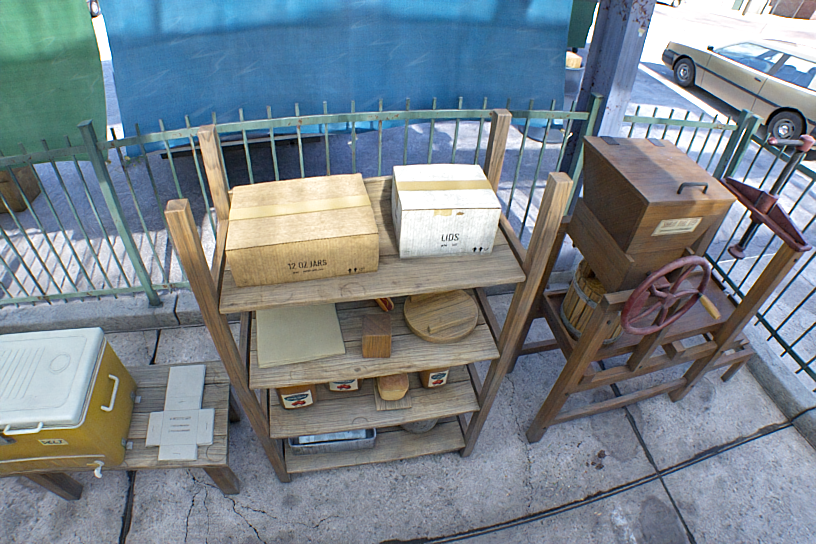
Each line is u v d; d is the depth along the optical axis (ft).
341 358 4.469
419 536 5.486
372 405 5.342
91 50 5.498
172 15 5.626
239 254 3.296
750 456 6.215
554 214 3.348
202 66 6.286
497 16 6.672
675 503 5.696
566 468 6.275
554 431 6.789
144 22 5.539
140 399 5.369
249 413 4.465
